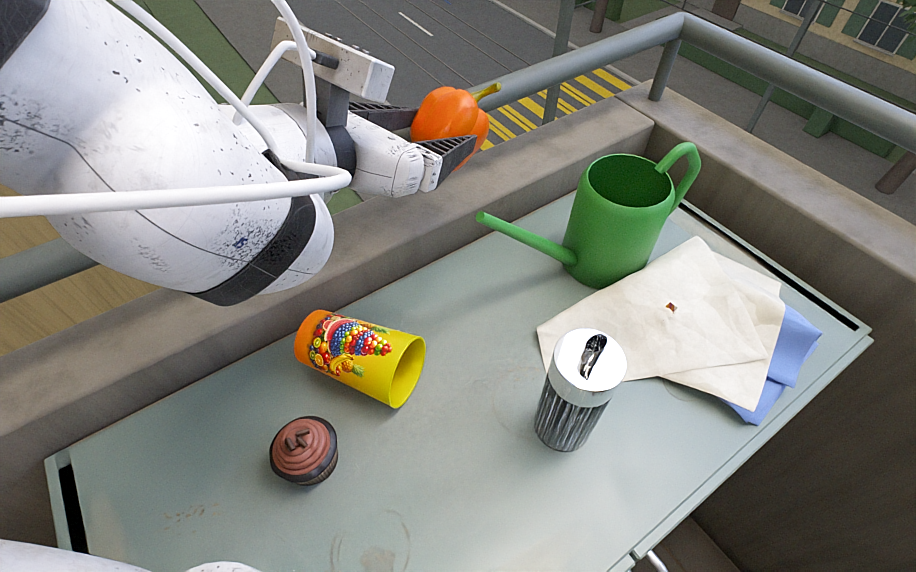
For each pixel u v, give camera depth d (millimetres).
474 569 442
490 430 524
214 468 497
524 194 701
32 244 1495
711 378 539
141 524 464
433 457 505
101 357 507
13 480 503
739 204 728
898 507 737
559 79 632
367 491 484
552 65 621
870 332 653
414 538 458
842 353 586
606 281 627
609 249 583
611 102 816
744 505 1038
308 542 455
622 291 597
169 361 519
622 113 796
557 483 490
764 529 1019
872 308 637
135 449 508
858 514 804
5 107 143
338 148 351
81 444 511
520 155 725
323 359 514
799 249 683
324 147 328
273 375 563
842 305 668
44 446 497
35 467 508
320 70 326
